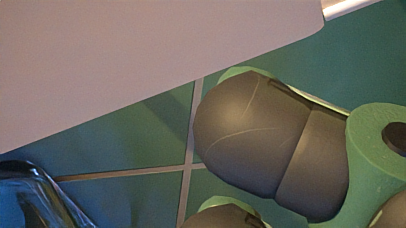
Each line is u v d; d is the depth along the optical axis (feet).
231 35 0.712
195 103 1.184
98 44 0.639
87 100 0.738
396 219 0.370
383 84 1.227
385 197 0.376
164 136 1.208
